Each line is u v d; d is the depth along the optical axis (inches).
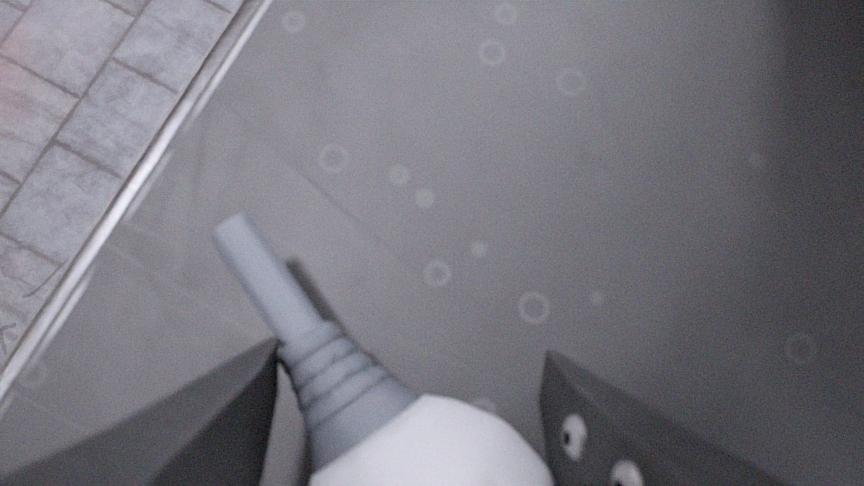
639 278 5.36
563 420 3.95
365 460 3.79
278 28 5.63
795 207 5.52
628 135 5.58
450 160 5.48
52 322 5.12
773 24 5.82
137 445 2.79
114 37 40.98
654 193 5.50
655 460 2.98
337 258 5.29
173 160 5.38
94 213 38.98
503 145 5.52
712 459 3.01
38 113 39.93
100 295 5.17
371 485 3.68
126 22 41.19
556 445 4.07
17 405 5.00
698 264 5.40
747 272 5.41
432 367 5.17
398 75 5.59
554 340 5.25
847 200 5.55
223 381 3.55
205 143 5.42
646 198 5.49
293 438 5.03
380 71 5.59
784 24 5.82
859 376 5.29
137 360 5.09
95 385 5.05
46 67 40.46
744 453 5.15
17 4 41.12
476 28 5.70
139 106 40.26
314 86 5.55
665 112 5.63
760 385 5.25
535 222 5.41
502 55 5.66
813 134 5.65
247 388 3.54
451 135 5.52
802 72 5.75
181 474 2.81
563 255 5.37
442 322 5.24
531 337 5.24
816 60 5.77
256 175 5.39
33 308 37.86
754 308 5.36
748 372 5.26
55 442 4.96
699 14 5.81
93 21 41.12
